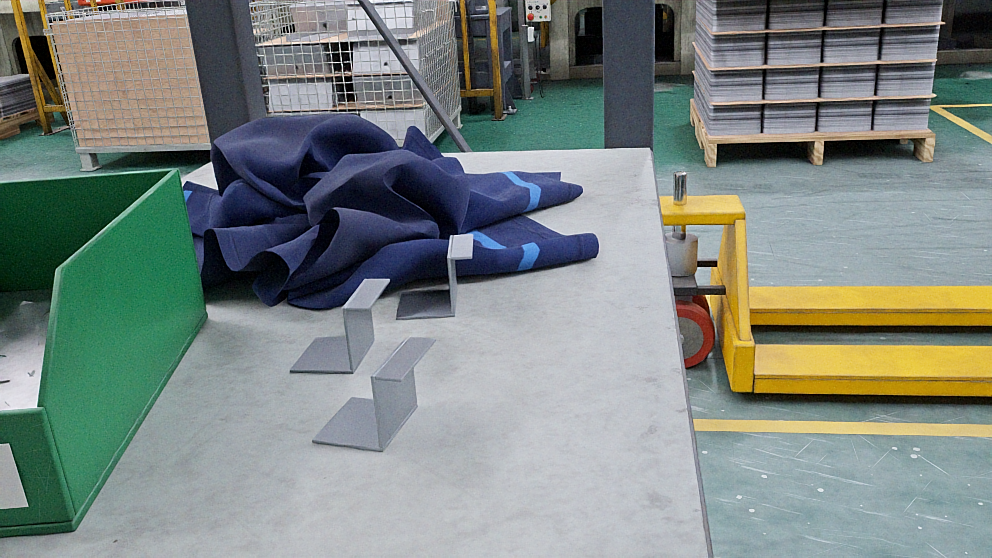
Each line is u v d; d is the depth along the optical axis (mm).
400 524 261
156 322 349
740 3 3849
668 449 290
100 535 265
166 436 318
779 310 2337
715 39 3918
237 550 255
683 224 2095
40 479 259
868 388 1977
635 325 383
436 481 281
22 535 267
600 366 349
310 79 4438
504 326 390
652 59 670
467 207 512
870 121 3965
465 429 310
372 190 447
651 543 247
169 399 345
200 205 549
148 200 351
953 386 1947
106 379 298
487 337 381
